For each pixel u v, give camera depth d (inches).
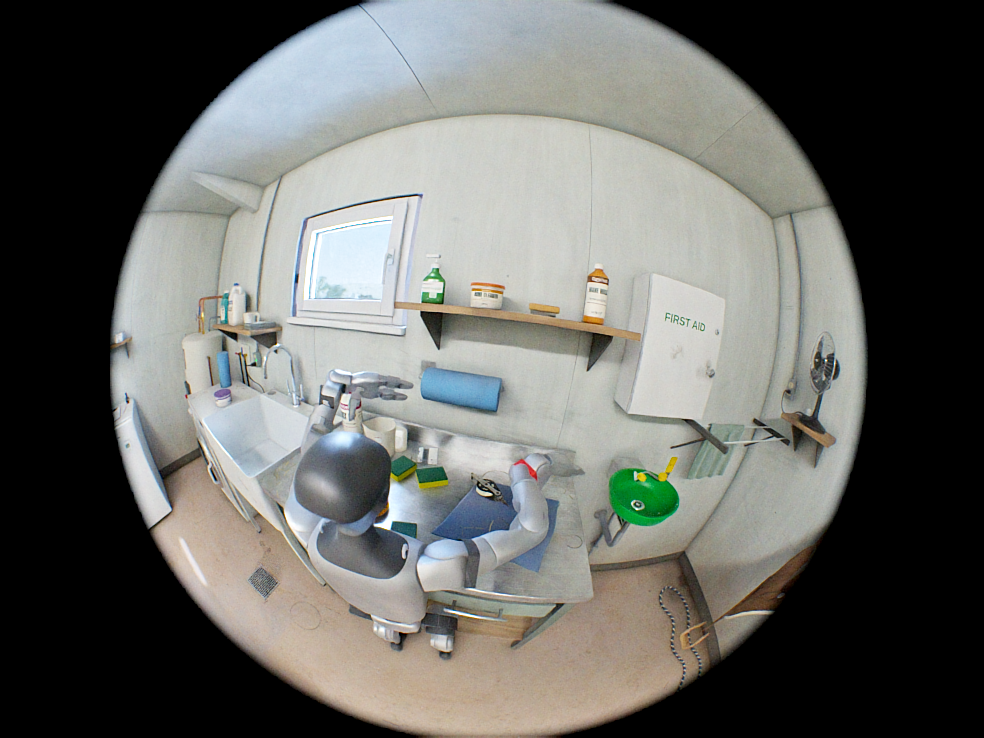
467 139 27.95
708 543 29.07
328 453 8.22
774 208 13.79
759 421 25.83
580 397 33.68
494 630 21.41
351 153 30.69
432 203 31.28
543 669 15.29
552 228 29.60
